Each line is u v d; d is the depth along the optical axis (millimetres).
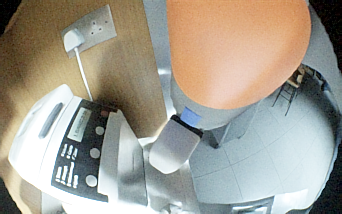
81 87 271
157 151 149
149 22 233
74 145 152
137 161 291
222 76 60
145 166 359
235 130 1041
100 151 177
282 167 708
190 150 150
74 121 184
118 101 324
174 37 71
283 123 1150
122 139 239
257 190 682
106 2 145
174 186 293
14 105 120
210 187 909
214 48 50
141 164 317
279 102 1489
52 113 133
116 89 297
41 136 94
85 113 216
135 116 371
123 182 171
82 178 120
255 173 845
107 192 127
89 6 138
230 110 85
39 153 86
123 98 320
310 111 964
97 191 119
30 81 189
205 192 880
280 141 975
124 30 202
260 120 1354
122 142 234
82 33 173
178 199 257
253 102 71
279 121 1209
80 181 114
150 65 269
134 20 191
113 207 115
